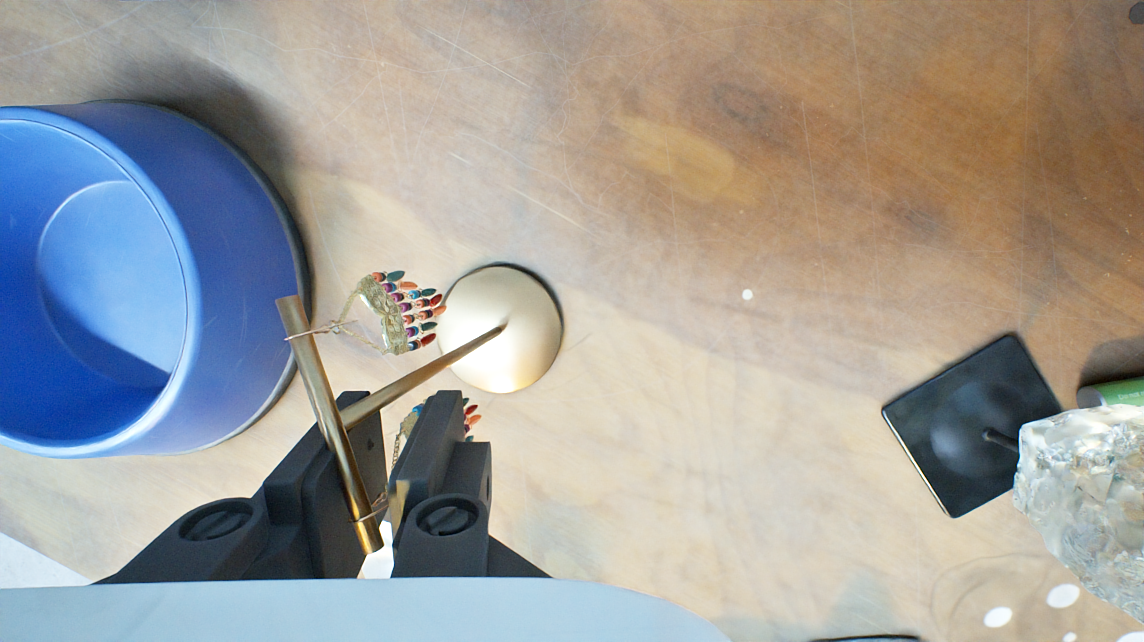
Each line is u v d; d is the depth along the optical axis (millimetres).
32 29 234
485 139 225
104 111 205
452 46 220
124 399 238
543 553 252
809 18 208
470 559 72
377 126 228
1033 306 217
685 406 236
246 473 259
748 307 227
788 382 230
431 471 88
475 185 228
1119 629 235
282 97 229
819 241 220
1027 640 239
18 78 238
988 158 210
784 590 245
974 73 206
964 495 229
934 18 204
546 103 221
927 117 210
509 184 227
